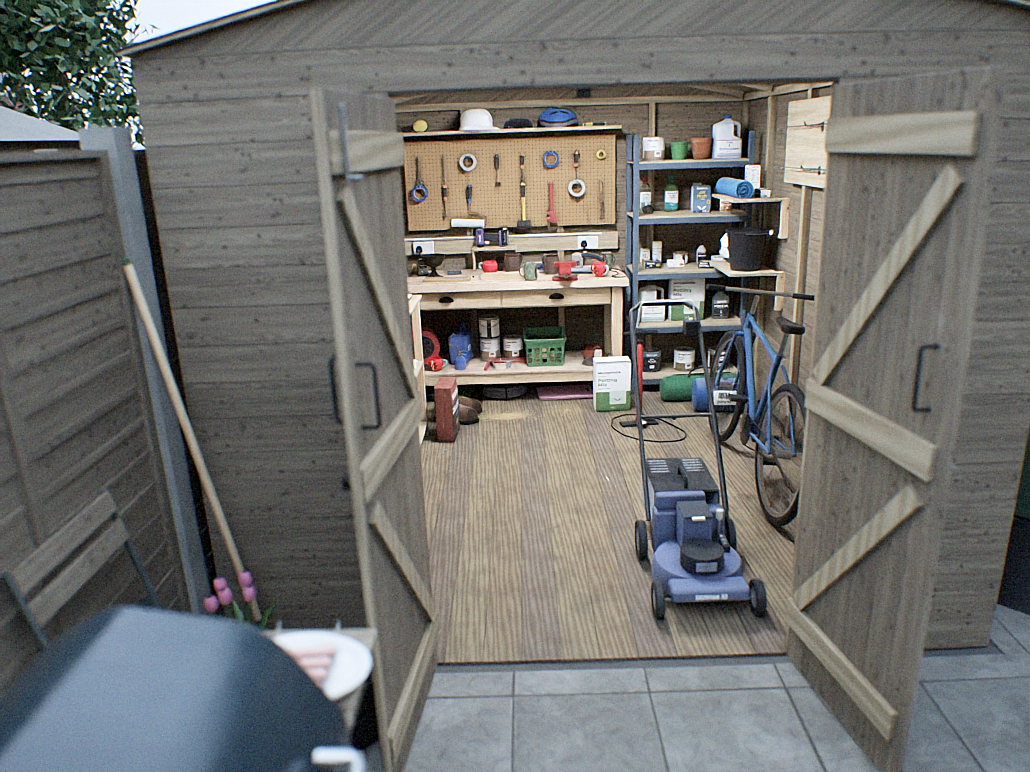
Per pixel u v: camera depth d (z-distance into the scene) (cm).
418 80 214.5
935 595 263.6
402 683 223.9
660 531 325.5
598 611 300.8
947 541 257.2
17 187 175.5
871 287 201.4
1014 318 233.9
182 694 96.1
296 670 111.7
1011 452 247.3
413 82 214.6
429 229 558.2
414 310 465.0
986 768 217.6
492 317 557.3
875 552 212.0
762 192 466.2
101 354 209.9
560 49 211.8
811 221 425.8
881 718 211.2
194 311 234.7
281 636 140.7
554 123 517.4
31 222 179.7
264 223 226.6
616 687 258.6
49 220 186.9
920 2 207.3
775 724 239.1
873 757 219.7
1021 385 240.4
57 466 188.2
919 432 189.7
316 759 103.2
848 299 215.3
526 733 239.6
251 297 233.3
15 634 169.6
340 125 171.2
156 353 226.0
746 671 263.8
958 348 173.7
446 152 542.0
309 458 249.2
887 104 190.8
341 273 172.4
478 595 314.3
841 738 232.1
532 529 366.6
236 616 241.7
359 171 184.8
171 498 243.8
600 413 518.1
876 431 204.1
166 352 239.3
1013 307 232.8
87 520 191.8
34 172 181.2
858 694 221.9
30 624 166.2
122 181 214.9
